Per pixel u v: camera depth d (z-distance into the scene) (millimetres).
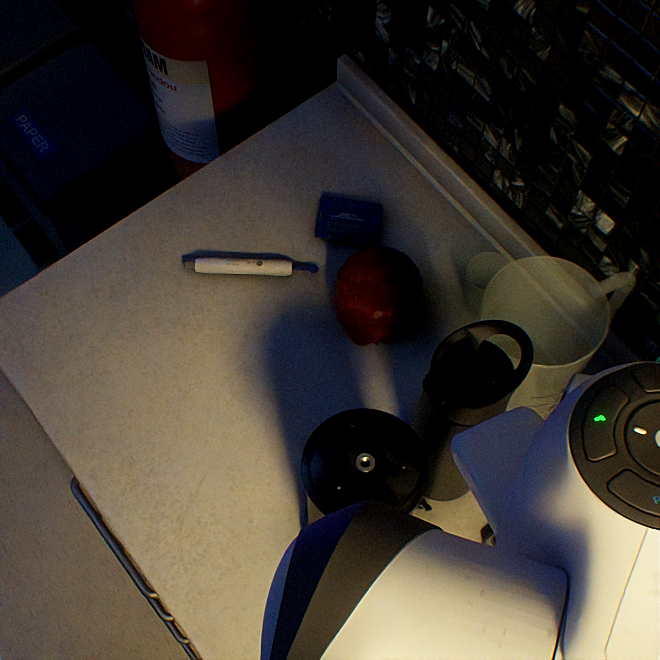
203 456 1046
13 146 1747
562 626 378
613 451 362
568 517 380
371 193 1148
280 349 1085
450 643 379
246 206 1156
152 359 1093
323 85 1285
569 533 384
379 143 1173
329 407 1055
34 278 1143
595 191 930
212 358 1087
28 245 2121
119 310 1119
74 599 1889
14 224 2149
